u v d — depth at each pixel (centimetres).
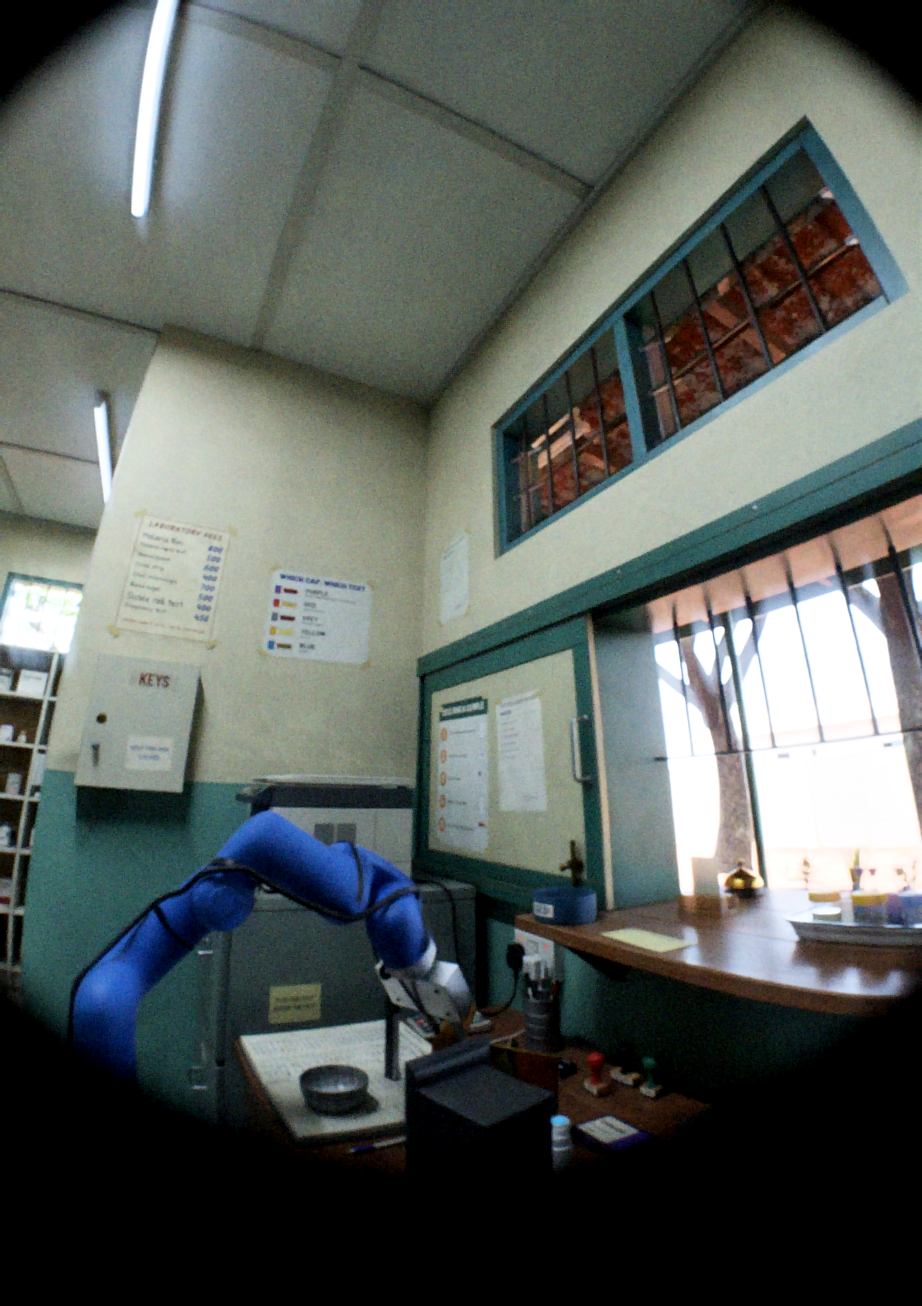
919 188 72.5
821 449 83.7
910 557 282.0
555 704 125.8
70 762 142.8
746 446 96.9
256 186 155.4
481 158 148.9
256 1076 79.8
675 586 104.9
